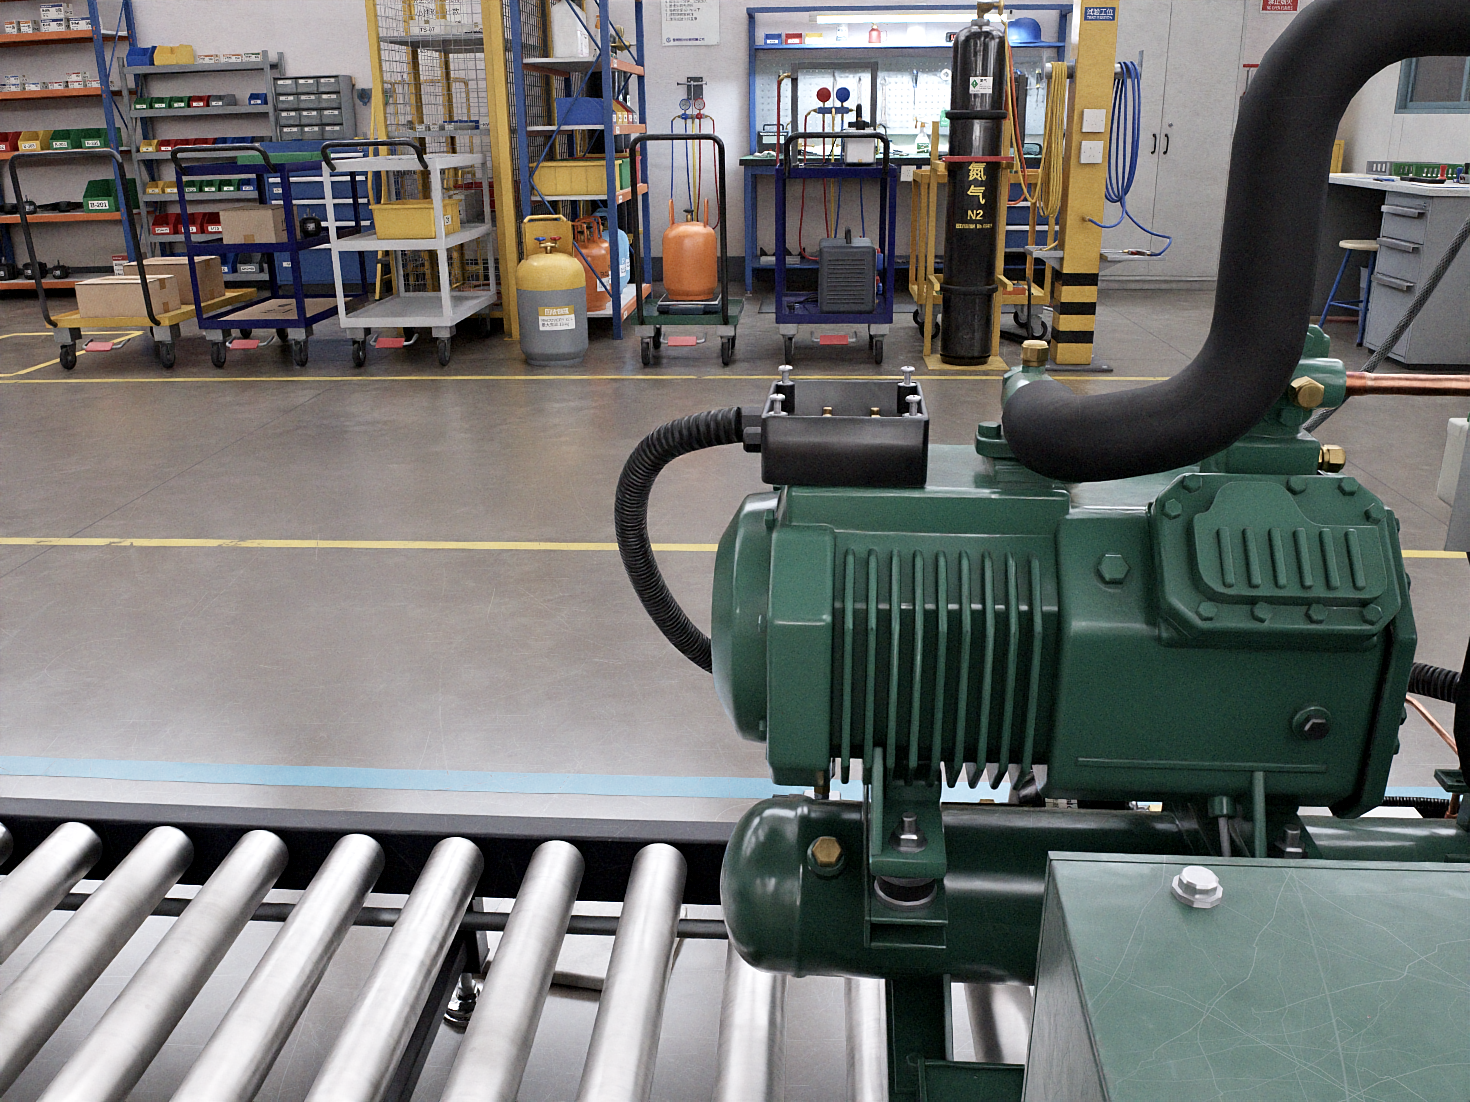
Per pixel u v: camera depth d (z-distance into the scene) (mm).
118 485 3510
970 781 760
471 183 6729
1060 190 4726
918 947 728
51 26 7109
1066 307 4883
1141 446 637
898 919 722
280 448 3886
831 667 717
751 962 869
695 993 1426
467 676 2259
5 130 7708
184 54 7319
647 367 5066
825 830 864
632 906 1166
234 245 5018
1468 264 4710
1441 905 245
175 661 2334
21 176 7809
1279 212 589
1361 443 3781
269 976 1065
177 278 5580
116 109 7620
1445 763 1896
